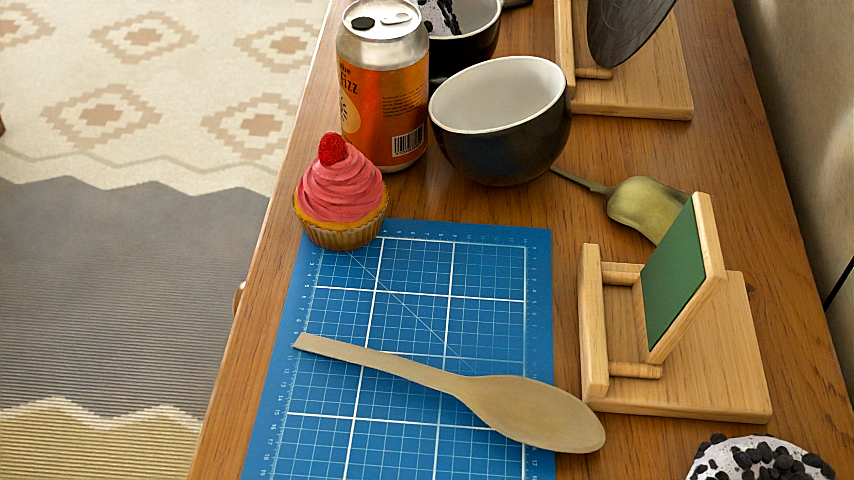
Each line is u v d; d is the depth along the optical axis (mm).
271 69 2163
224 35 2264
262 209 1824
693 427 530
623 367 532
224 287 1676
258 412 531
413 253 622
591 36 778
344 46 610
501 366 556
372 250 624
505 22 833
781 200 668
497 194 669
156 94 2087
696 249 499
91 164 1914
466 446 516
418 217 651
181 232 1777
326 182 594
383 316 583
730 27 832
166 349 1574
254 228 1785
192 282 1684
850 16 646
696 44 811
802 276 615
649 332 535
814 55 711
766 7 841
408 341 569
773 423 532
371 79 612
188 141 1972
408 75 616
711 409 524
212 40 2247
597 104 728
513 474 504
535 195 669
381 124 639
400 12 621
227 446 517
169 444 1441
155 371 1542
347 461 509
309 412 531
